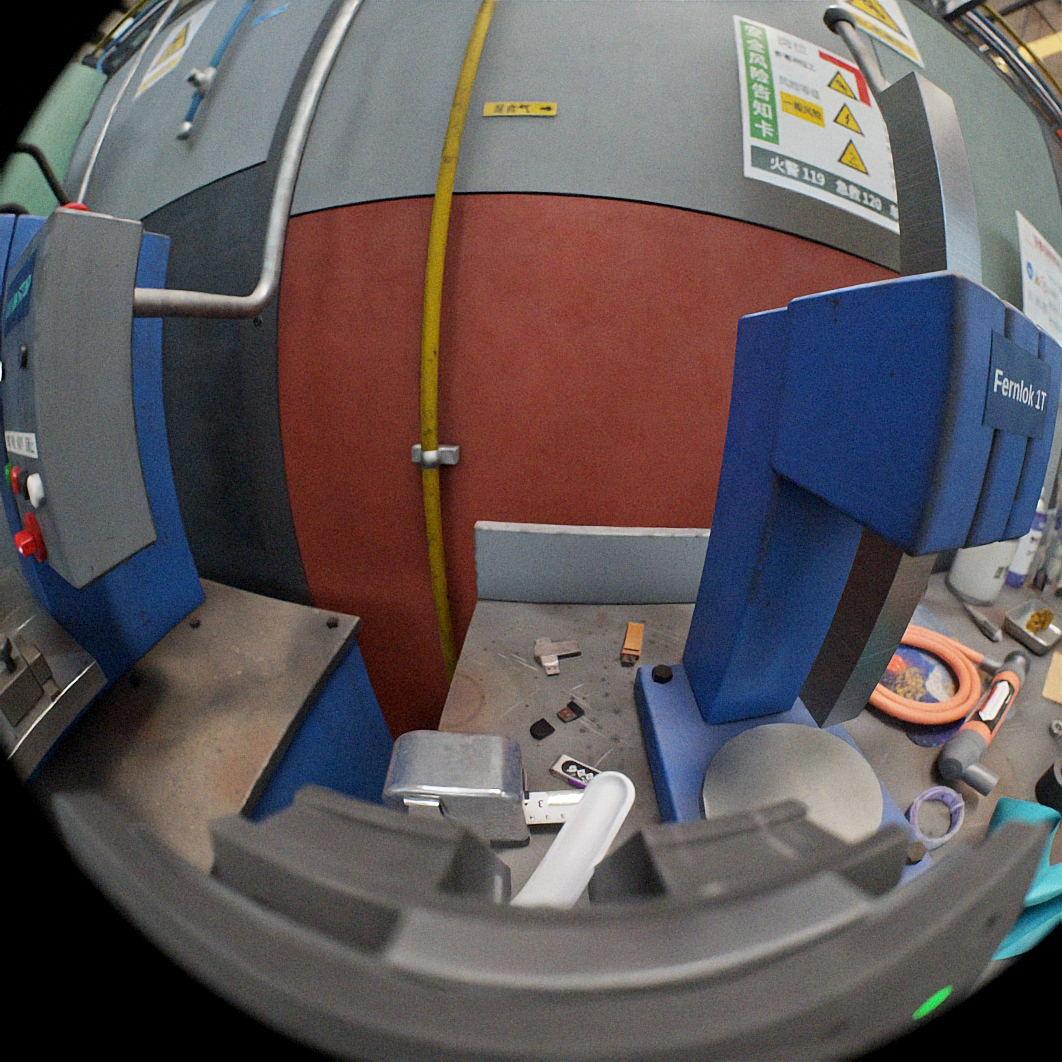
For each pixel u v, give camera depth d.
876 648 0.139
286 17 0.237
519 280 0.449
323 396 0.462
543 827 0.181
